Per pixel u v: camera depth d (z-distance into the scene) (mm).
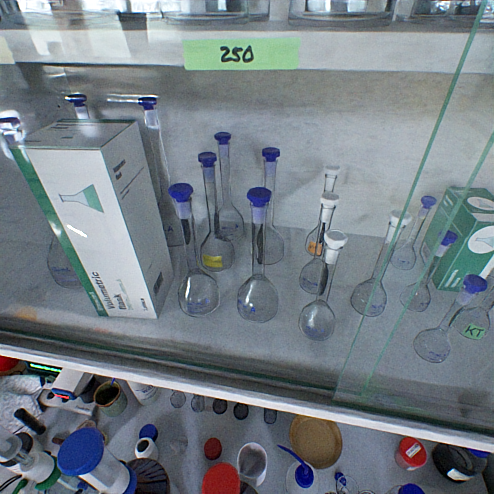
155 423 853
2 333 368
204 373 333
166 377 326
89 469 398
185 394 917
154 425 849
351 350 240
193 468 769
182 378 320
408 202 152
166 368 338
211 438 802
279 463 777
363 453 794
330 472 762
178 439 806
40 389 900
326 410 302
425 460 720
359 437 824
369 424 299
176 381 326
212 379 327
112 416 852
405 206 155
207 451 778
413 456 727
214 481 370
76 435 405
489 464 778
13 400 845
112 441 818
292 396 313
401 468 768
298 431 832
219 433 832
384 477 753
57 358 348
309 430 834
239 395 314
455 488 736
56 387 774
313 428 838
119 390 835
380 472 761
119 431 837
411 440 754
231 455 791
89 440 400
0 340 367
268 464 775
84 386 815
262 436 826
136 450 727
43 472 551
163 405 892
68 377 790
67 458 384
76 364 343
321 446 804
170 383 327
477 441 280
